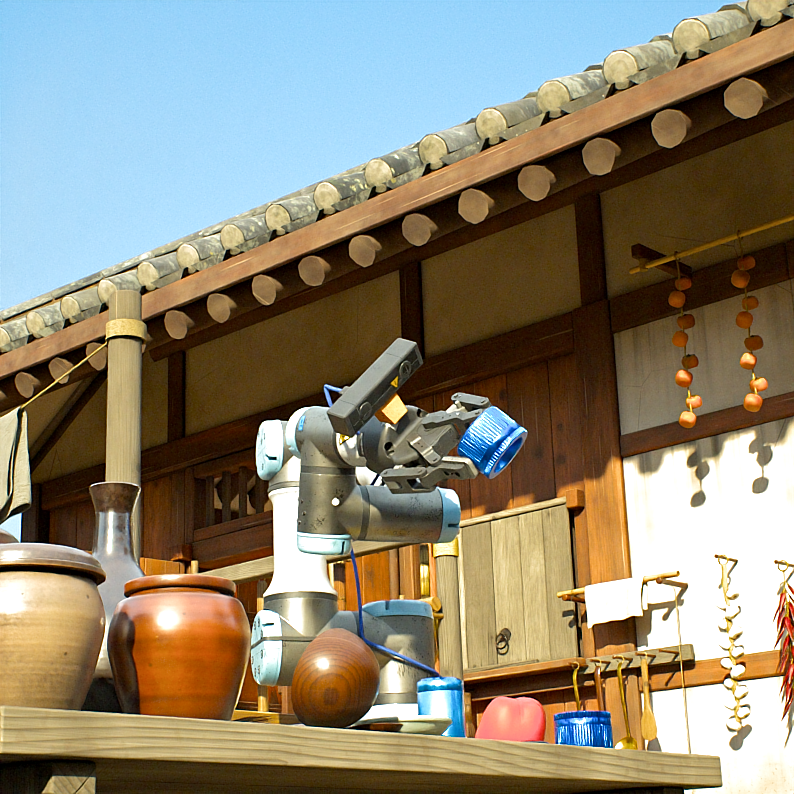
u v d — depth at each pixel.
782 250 6.112
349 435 1.631
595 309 6.655
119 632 1.295
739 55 4.905
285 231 6.260
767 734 5.789
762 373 6.087
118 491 1.488
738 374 6.158
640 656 6.046
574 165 5.537
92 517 8.929
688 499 6.206
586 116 5.280
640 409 6.442
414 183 5.779
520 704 1.792
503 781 1.548
